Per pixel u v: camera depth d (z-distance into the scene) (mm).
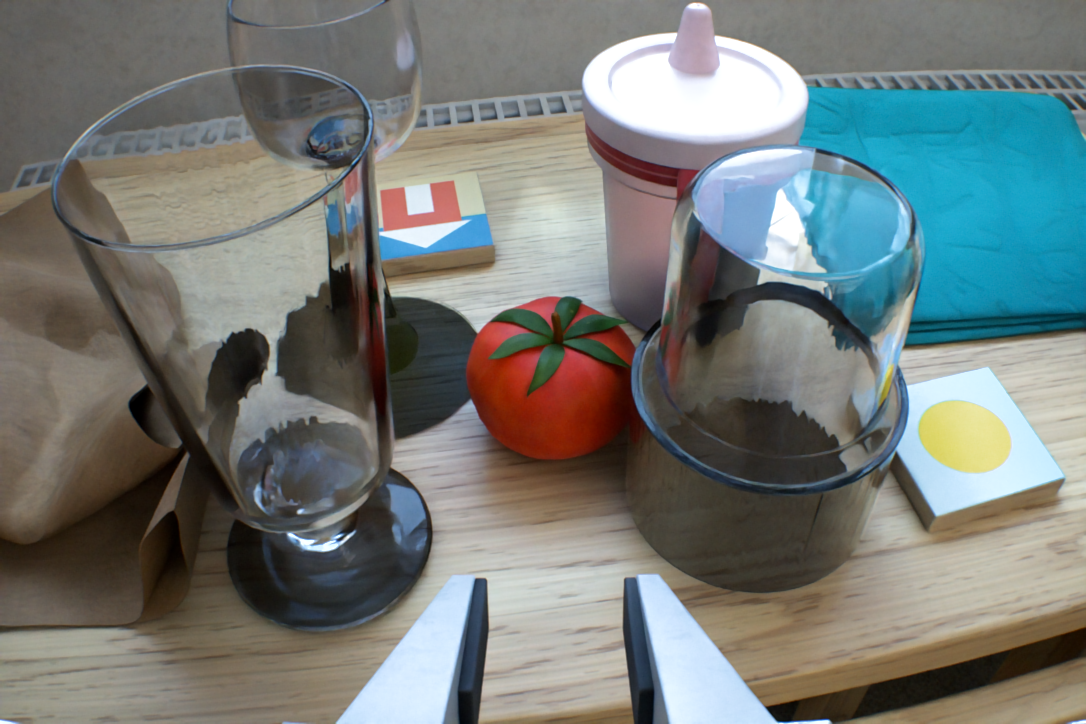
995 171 448
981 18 622
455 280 399
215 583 296
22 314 341
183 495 257
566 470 327
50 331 344
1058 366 357
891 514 311
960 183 440
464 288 395
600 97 312
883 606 286
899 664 281
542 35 593
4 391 309
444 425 343
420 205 421
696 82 327
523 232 421
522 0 574
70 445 317
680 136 296
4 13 511
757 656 276
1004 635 283
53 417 326
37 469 309
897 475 319
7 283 343
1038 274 389
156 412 297
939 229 414
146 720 261
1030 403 344
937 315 371
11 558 299
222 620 286
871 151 459
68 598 289
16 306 341
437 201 423
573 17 587
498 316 320
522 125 493
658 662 122
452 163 461
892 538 304
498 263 406
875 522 308
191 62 564
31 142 578
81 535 307
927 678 1034
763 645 278
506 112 580
